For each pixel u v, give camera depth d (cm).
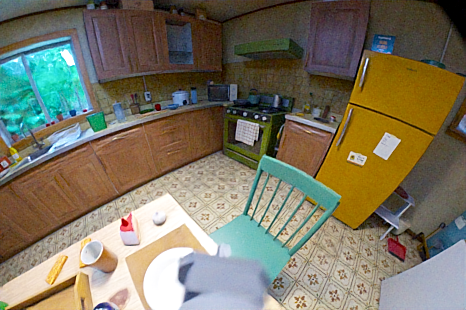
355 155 85.3
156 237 44.7
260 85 180.5
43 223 102.4
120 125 118.4
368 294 61.6
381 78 46.4
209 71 191.5
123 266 36.1
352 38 57.0
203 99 225.4
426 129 35.2
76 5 54.2
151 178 187.5
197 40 134.0
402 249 76.7
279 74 150.2
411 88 33.9
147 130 143.7
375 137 67.1
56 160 93.3
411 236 82.8
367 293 62.4
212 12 124.8
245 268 14.3
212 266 14.4
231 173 198.2
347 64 73.1
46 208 100.6
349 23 50.8
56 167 95.3
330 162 106.4
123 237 40.5
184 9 113.3
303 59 117.0
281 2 86.3
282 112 154.1
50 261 33.5
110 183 143.8
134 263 37.0
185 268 14.7
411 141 46.2
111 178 142.0
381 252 83.2
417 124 39.2
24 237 88.5
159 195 168.3
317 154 122.0
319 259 94.7
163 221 48.3
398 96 42.9
